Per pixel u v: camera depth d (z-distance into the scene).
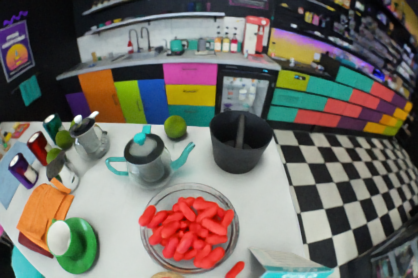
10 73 0.552
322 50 1.581
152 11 1.413
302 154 1.695
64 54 1.353
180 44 1.421
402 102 1.304
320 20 1.276
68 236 0.198
